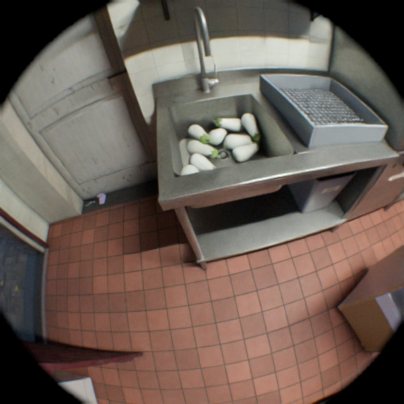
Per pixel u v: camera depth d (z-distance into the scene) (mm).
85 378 866
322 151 644
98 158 1476
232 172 633
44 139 1150
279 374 884
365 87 652
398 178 855
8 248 1649
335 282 1144
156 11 563
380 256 1147
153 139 1248
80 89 953
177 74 904
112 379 937
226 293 1239
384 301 574
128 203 1722
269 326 1081
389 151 619
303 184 1081
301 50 803
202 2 554
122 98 1111
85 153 1395
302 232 1179
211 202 821
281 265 1284
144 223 1593
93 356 733
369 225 1305
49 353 564
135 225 1594
